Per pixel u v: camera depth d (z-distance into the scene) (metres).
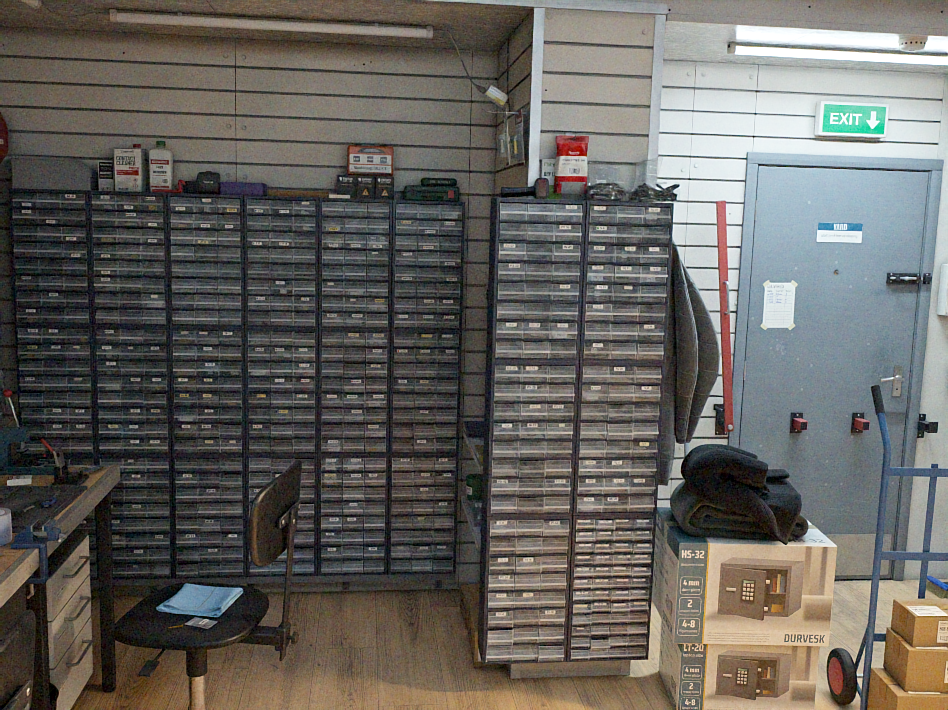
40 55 3.816
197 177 3.847
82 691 3.332
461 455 4.268
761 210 4.272
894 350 4.448
